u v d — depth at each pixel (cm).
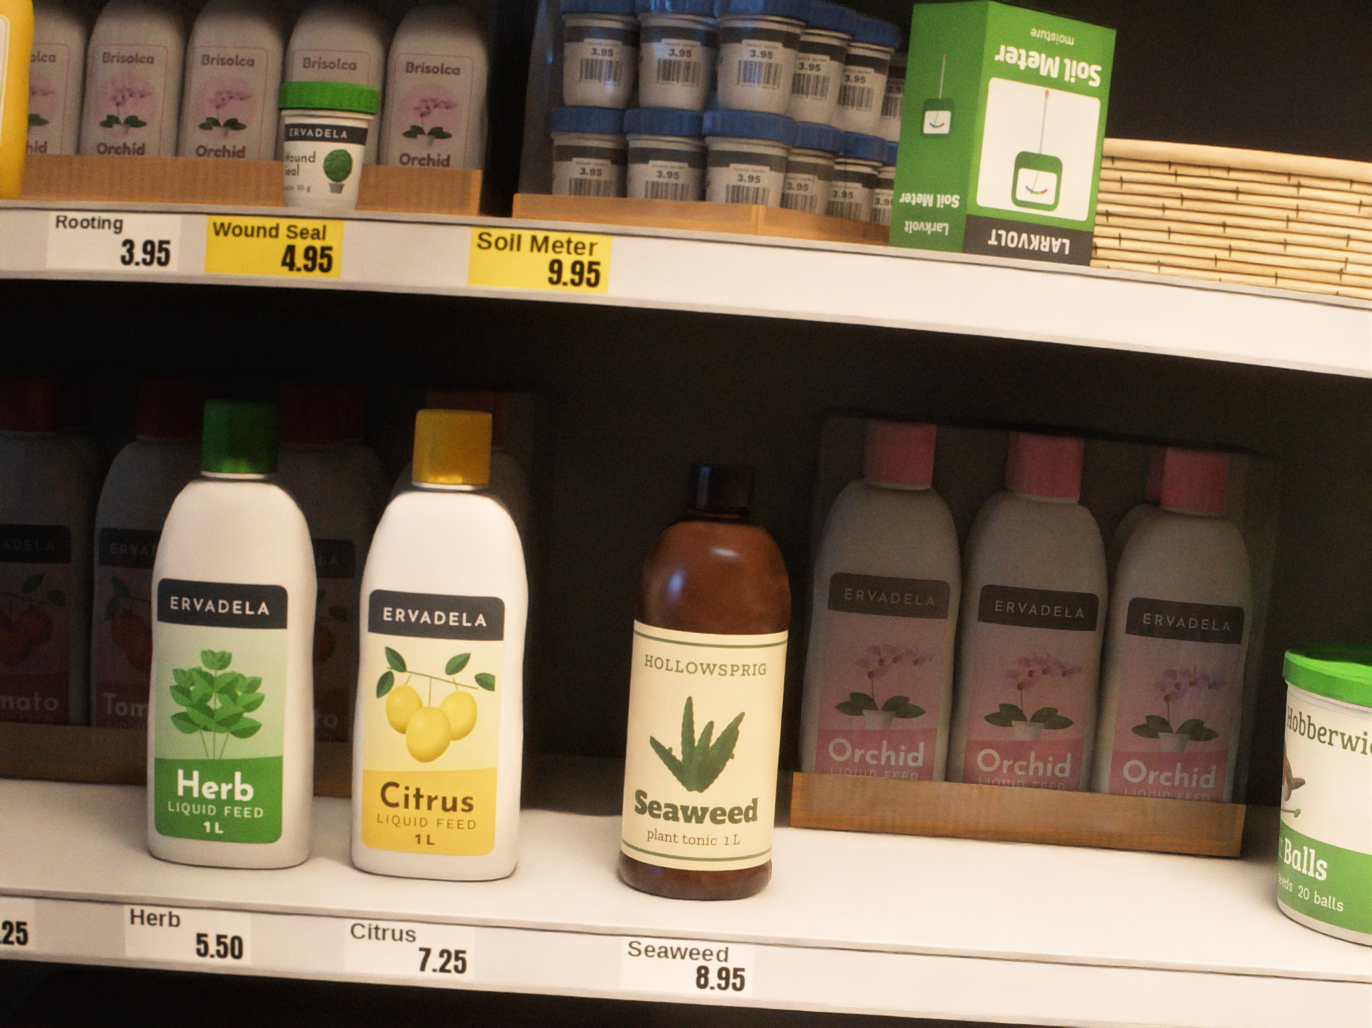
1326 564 154.2
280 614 111.0
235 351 138.8
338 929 109.8
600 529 146.3
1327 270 124.7
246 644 110.8
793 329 144.2
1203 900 130.3
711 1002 113.7
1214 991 117.6
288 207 105.4
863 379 145.9
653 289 102.8
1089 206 114.5
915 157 110.4
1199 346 107.5
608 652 148.8
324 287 100.2
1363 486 152.9
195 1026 136.8
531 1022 145.4
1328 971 118.3
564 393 143.2
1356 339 108.4
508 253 101.2
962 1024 160.4
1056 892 128.3
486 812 115.9
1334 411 151.0
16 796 124.3
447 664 112.9
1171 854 140.6
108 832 118.8
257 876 113.6
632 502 146.0
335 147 104.1
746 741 116.6
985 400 147.5
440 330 140.6
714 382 144.5
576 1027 145.5
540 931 111.4
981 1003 116.0
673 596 113.5
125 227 97.8
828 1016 158.8
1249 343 107.8
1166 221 125.7
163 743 112.1
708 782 116.2
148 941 108.4
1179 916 126.2
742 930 113.9
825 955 114.0
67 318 136.3
